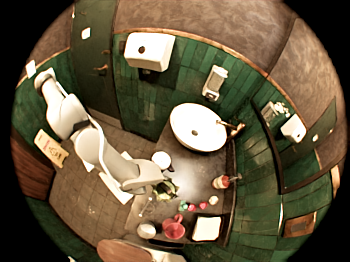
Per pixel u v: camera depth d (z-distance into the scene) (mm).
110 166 164
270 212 159
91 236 321
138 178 218
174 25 338
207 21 281
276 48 226
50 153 476
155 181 245
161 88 732
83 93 927
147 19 302
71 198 513
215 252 208
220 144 536
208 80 583
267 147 328
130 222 279
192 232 273
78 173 771
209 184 495
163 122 1039
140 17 283
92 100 1003
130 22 307
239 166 483
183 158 560
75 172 754
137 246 332
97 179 856
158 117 998
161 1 183
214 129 693
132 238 481
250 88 531
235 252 131
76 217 386
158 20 312
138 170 250
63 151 725
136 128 1259
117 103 956
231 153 586
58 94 72
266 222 143
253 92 526
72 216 355
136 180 211
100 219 560
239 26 241
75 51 389
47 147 430
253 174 354
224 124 537
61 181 548
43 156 404
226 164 592
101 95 900
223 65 483
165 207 373
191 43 423
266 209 185
